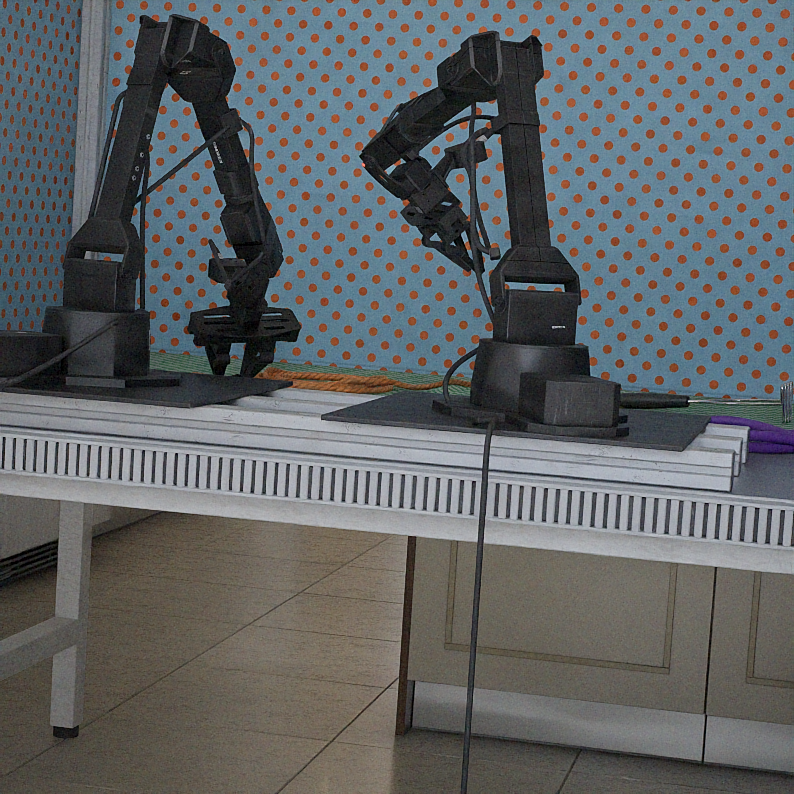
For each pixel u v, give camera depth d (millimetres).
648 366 3184
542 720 3589
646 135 3157
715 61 3122
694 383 3168
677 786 3371
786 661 3402
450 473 1949
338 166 3288
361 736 3571
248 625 4503
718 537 1881
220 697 3796
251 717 3658
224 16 3318
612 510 1901
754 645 3411
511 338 2081
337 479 1968
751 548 1910
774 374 3135
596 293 3196
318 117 3290
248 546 5590
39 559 5171
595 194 3185
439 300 3262
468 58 2163
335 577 5182
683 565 3432
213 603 4725
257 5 3302
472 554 3521
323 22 3276
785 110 3100
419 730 3640
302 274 3317
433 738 3589
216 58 2278
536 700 3589
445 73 2210
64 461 2041
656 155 3156
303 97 3294
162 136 3361
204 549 5492
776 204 3115
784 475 2094
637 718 3547
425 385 2922
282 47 3297
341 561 5436
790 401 2749
